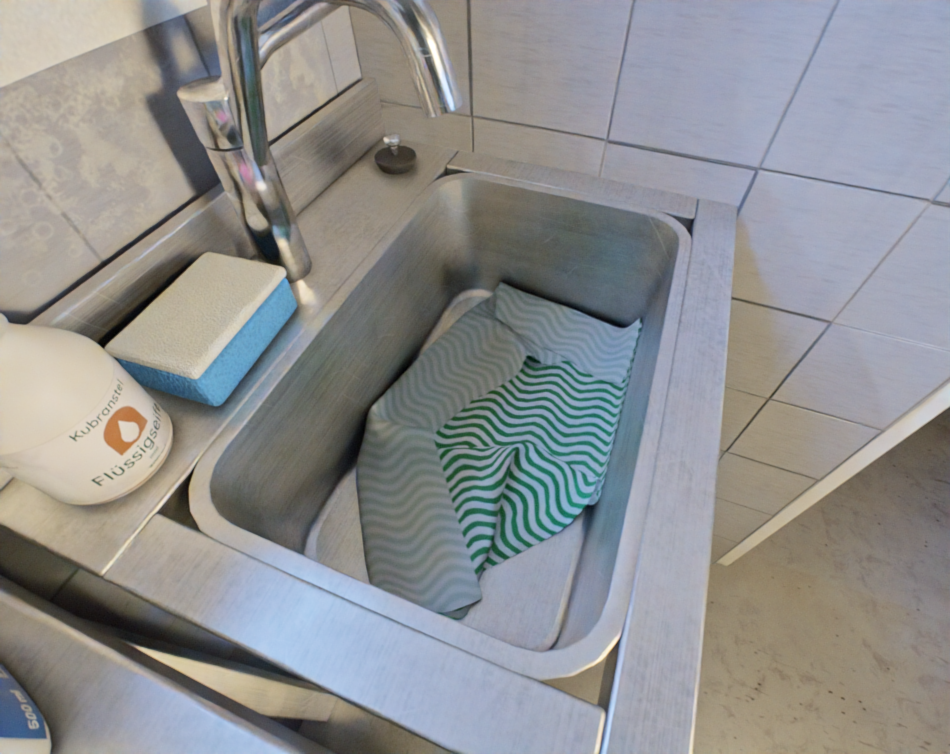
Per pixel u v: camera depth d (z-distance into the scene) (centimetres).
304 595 23.7
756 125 41.4
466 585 37.5
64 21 25.6
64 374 21.5
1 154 24.8
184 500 28.3
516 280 56.8
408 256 45.4
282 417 33.6
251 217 33.1
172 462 28.2
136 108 30.6
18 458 21.6
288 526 37.3
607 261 50.4
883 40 34.5
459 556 38.9
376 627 22.8
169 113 32.7
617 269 50.7
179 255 33.5
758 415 68.5
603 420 48.1
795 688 95.6
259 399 31.2
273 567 24.5
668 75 41.0
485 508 40.2
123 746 18.3
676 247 43.0
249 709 21.7
